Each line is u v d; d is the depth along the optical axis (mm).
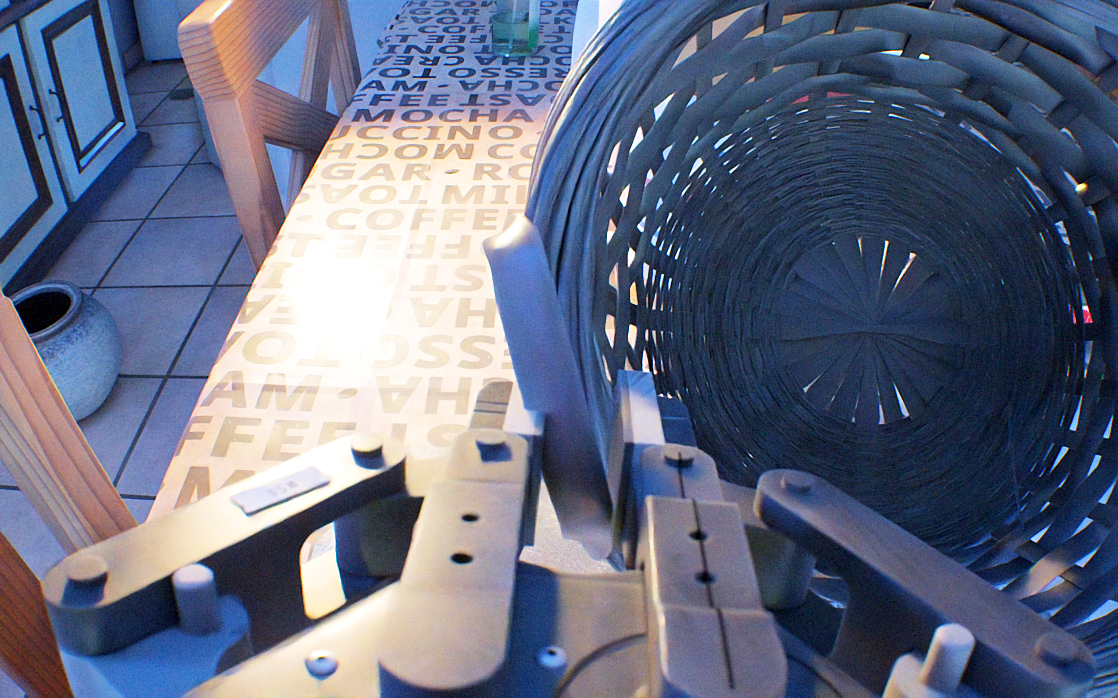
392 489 123
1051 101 265
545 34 1008
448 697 69
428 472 131
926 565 106
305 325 540
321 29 952
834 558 111
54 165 2004
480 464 124
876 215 305
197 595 89
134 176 2370
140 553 93
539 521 421
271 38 760
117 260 2006
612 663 86
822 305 301
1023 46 249
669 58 217
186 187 2303
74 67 2021
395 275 588
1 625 360
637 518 131
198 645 90
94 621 83
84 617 82
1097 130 259
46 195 1946
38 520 1343
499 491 107
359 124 784
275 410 478
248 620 96
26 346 387
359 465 120
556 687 82
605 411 190
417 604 80
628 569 135
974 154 300
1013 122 280
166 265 1982
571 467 146
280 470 116
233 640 92
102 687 84
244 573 101
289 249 609
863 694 83
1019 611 96
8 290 1797
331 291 571
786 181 305
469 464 124
